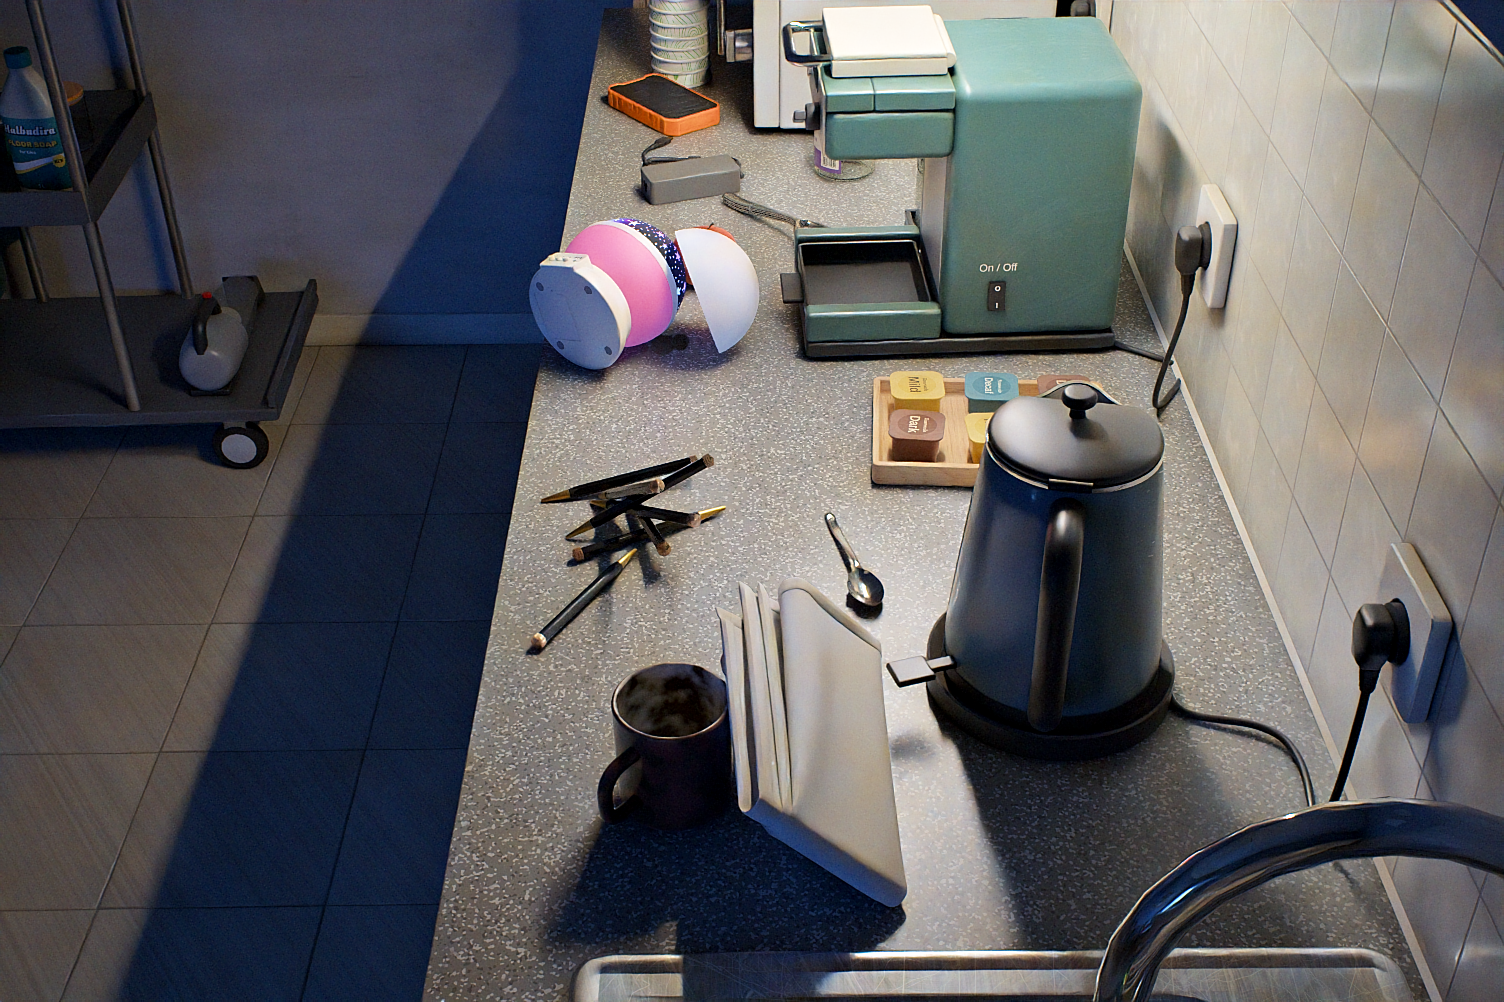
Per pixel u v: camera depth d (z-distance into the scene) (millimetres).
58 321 3353
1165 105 1703
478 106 3290
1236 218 1460
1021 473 1145
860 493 1503
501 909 1120
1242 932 1098
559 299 1647
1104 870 1142
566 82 3264
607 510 1442
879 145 1561
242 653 2763
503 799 1201
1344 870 1140
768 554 1432
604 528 1464
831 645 1228
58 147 2874
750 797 1075
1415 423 1075
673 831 1170
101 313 3378
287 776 2532
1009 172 1581
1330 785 1205
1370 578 1155
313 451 3245
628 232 1649
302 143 3331
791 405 1623
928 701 1280
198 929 2297
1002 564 1181
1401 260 1095
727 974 1071
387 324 3542
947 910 1115
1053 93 1542
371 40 3217
